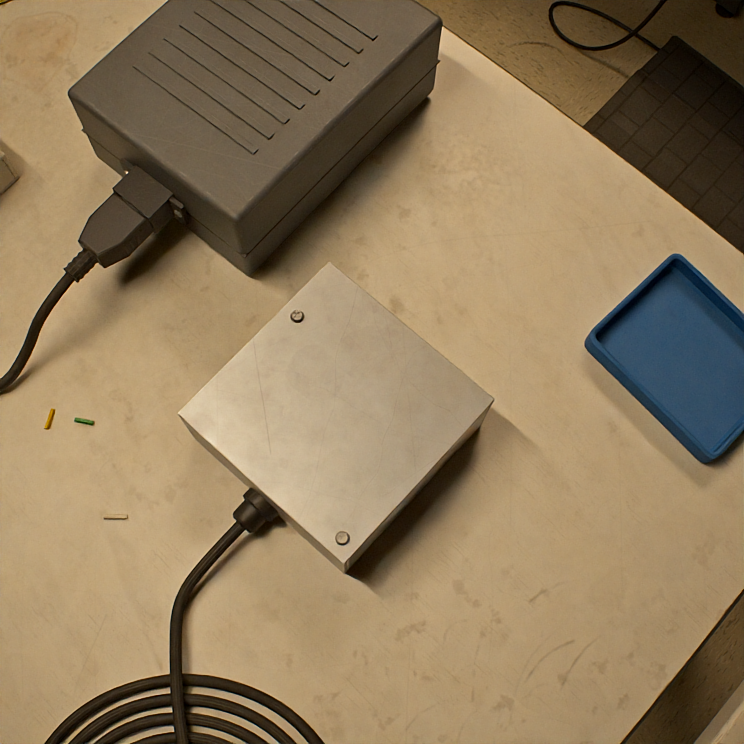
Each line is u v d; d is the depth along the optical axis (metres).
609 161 0.590
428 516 0.530
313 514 0.476
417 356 0.498
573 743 0.497
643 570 0.522
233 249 0.533
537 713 0.502
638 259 0.572
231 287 0.565
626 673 0.507
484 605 0.517
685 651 0.510
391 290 0.565
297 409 0.491
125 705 0.496
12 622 0.512
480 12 1.676
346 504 0.478
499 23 1.670
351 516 0.476
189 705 0.498
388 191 0.582
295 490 0.479
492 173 0.586
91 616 0.514
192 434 0.525
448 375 0.496
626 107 1.613
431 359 0.498
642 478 0.536
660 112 1.606
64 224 0.576
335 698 0.503
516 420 0.545
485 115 0.598
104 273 0.568
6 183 0.578
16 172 0.579
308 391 0.493
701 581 0.520
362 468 0.483
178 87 0.512
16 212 0.579
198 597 0.517
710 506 0.532
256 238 0.527
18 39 0.614
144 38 0.521
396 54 0.519
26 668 0.506
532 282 0.567
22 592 0.517
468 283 0.567
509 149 0.591
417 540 0.526
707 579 0.521
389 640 0.512
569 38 1.663
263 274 0.568
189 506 0.531
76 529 0.527
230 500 0.532
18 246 0.572
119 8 0.620
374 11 0.526
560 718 0.501
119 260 0.534
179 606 0.505
